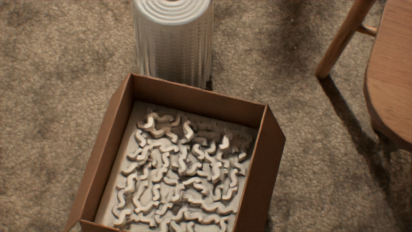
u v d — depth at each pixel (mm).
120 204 1647
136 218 1635
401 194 1823
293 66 1958
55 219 1791
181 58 1752
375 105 1059
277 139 1703
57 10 2018
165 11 1664
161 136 1719
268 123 1656
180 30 1664
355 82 1942
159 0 1674
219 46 1980
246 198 1577
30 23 2001
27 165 1844
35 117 1894
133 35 1990
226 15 2017
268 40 1988
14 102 1910
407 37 1102
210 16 1707
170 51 1727
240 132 1718
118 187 1661
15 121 1890
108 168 1676
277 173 1712
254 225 1618
